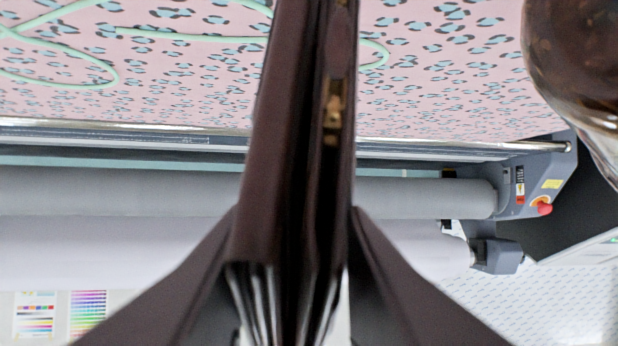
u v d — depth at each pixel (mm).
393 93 589
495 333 51
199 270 64
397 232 1380
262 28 382
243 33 393
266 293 83
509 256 1397
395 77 518
